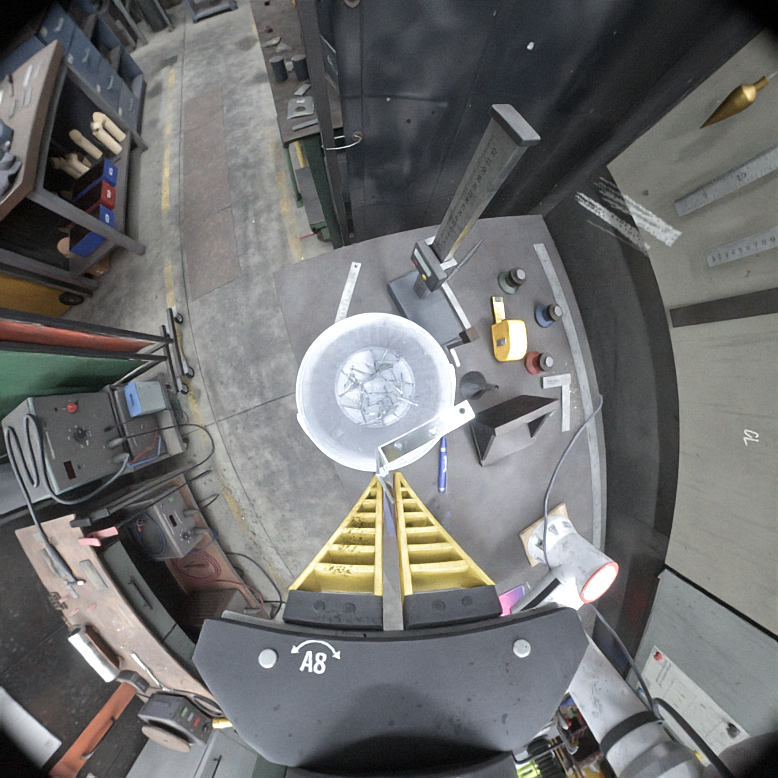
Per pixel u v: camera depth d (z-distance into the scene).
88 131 0.660
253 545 1.322
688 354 0.287
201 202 1.155
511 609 0.425
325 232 1.151
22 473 0.380
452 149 0.463
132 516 0.604
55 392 0.626
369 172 0.508
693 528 0.296
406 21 0.147
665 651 0.319
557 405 0.401
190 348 1.224
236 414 1.282
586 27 0.139
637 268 0.365
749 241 0.129
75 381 0.677
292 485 1.330
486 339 0.515
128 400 0.864
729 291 0.184
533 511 0.553
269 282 1.256
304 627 0.061
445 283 0.336
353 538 0.106
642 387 0.450
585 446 0.560
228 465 1.285
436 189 0.635
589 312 0.558
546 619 0.054
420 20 0.146
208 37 0.936
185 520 1.031
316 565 0.084
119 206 0.877
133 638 0.452
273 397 1.296
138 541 0.856
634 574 0.507
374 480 0.146
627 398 0.507
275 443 1.309
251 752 0.508
